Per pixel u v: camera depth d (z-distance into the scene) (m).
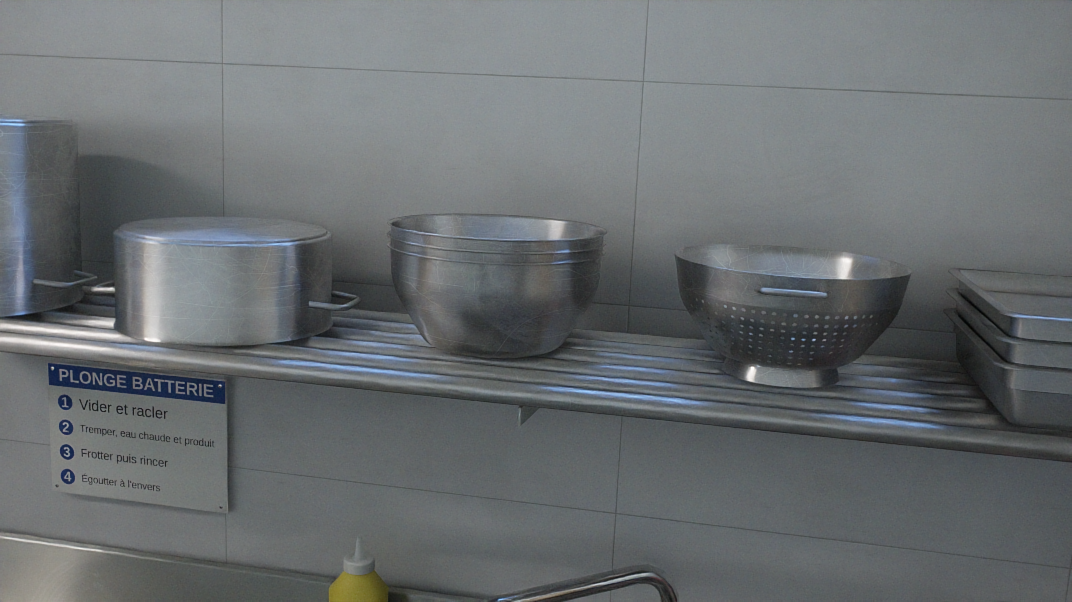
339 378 1.131
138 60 1.517
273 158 1.501
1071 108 1.282
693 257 1.260
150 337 1.209
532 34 1.398
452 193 1.457
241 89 1.493
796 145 1.354
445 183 1.456
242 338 1.210
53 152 1.332
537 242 1.132
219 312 1.196
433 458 1.530
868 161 1.339
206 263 1.183
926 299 1.354
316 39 1.458
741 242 1.389
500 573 1.539
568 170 1.419
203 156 1.522
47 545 1.652
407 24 1.429
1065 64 1.275
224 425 1.573
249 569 1.594
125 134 1.541
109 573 1.638
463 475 1.525
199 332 1.197
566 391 1.088
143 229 1.250
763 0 1.332
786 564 1.450
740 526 1.454
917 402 1.132
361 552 1.479
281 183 1.505
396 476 1.546
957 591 1.409
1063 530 1.368
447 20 1.417
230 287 1.194
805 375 1.141
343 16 1.445
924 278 1.350
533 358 1.217
